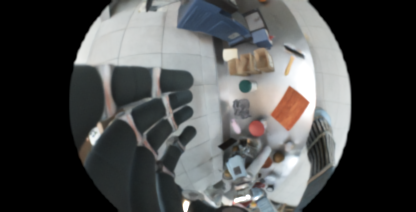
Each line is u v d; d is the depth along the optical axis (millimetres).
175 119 77
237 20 293
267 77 406
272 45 314
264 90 438
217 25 309
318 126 293
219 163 718
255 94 491
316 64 382
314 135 301
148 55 329
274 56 338
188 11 195
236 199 176
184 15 216
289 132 332
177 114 80
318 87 434
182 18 232
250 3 276
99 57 128
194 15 221
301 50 199
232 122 646
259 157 378
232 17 273
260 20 284
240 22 309
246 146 581
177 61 432
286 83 324
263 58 387
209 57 561
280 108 365
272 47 328
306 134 239
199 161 573
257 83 465
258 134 416
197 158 560
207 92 573
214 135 642
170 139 76
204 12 209
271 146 428
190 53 473
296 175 574
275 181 330
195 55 495
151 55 339
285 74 304
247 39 394
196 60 503
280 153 344
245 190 195
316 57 346
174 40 399
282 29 232
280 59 316
